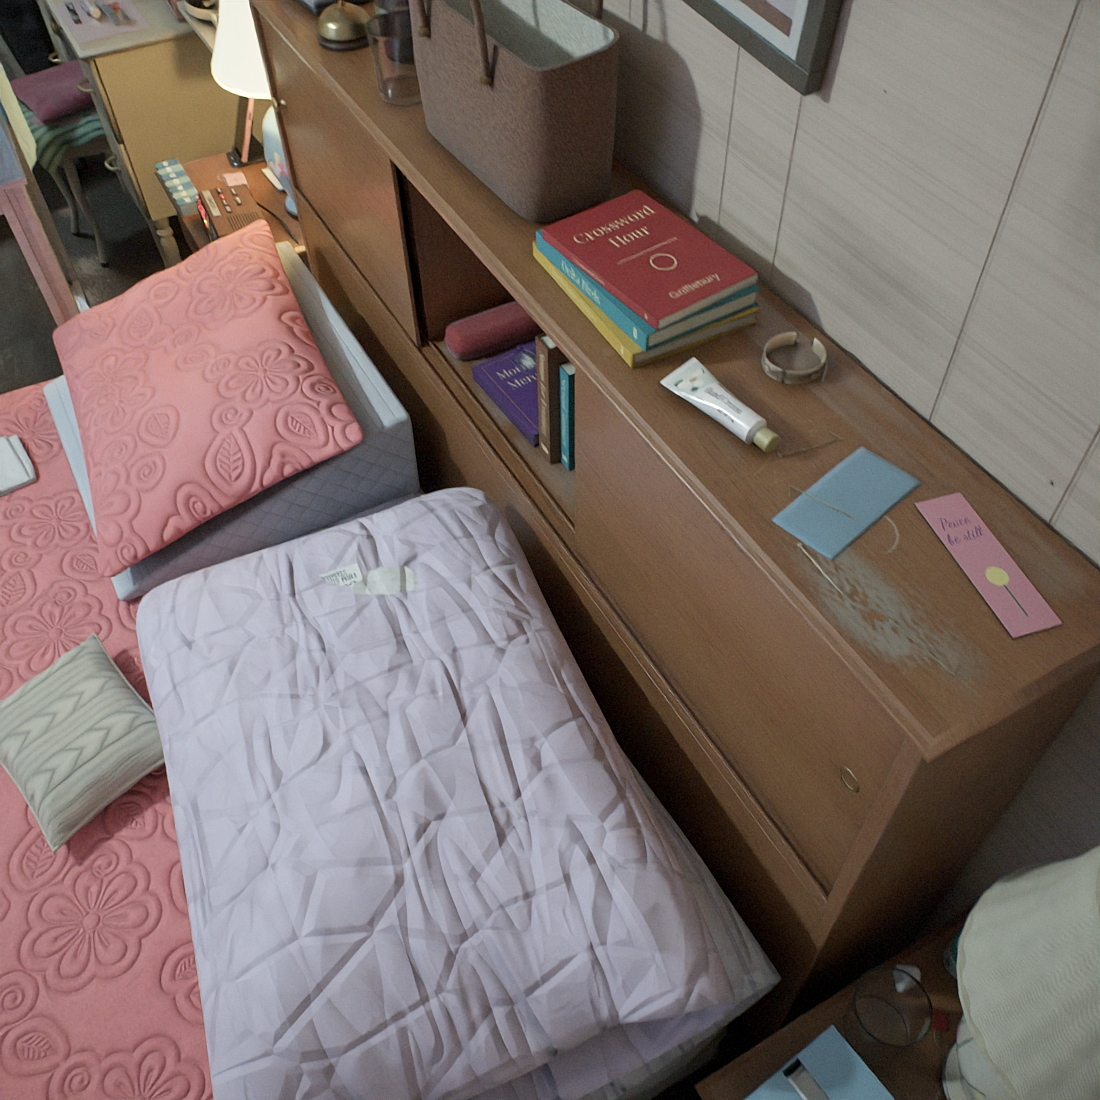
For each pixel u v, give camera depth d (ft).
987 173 2.649
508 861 3.403
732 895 4.253
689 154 3.796
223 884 3.482
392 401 5.325
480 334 5.193
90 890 4.229
